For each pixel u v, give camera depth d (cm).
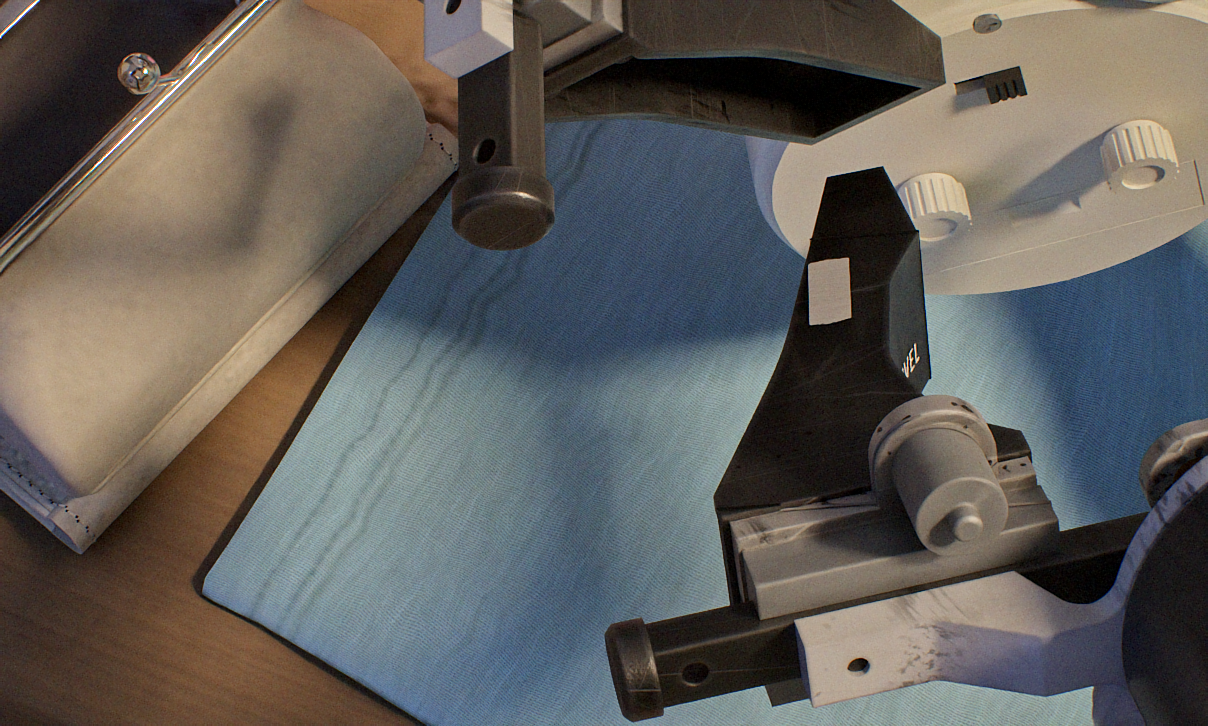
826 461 44.6
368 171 65.1
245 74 63.1
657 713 43.3
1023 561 43.6
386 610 64.3
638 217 67.5
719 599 64.4
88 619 64.9
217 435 66.4
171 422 65.2
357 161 64.7
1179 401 63.3
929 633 42.9
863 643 42.8
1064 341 65.3
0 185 66.4
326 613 64.4
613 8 44.4
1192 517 41.3
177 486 65.9
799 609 43.4
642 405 65.8
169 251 62.6
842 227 49.4
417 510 65.3
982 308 66.3
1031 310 65.8
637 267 67.0
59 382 61.8
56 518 64.4
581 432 65.8
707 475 65.1
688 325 66.4
